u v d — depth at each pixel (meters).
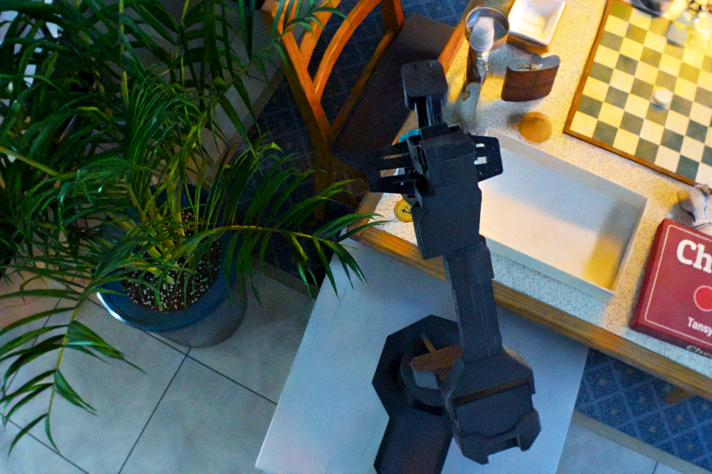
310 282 1.998
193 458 1.838
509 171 1.259
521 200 1.238
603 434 1.808
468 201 0.738
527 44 1.317
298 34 2.293
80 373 1.930
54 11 1.126
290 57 1.359
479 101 1.239
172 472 1.827
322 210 1.980
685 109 1.289
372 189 0.839
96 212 1.184
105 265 1.064
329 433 1.254
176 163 1.211
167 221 1.121
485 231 1.221
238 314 1.868
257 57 0.962
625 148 1.264
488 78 1.332
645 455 1.781
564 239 1.210
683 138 1.267
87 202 1.130
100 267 1.066
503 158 1.268
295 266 2.016
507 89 1.276
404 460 1.180
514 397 0.842
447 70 1.344
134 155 0.813
